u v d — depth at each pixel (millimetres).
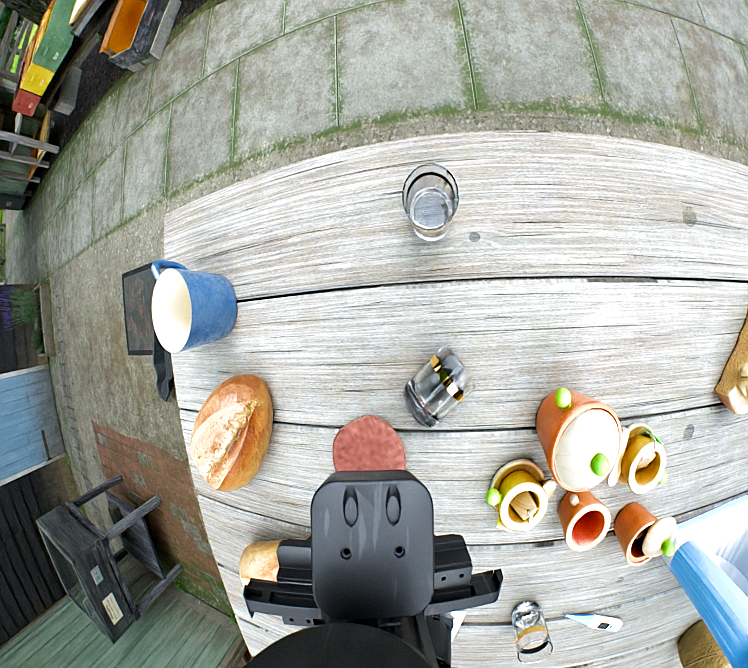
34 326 1961
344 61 989
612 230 216
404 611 81
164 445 1524
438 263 265
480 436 273
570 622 265
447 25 869
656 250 204
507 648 292
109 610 1005
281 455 334
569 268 233
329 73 1011
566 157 220
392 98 967
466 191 250
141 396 1541
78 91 1590
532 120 850
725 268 176
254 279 316
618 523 230
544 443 213
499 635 293
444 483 287
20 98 1040
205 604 1694
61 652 824
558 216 230
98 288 1595
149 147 1317
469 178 248
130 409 1606
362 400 299
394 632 100
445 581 138
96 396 1770
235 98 1136
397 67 944
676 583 217
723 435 190
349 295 290
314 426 324
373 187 271
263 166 1131
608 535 245
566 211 228
